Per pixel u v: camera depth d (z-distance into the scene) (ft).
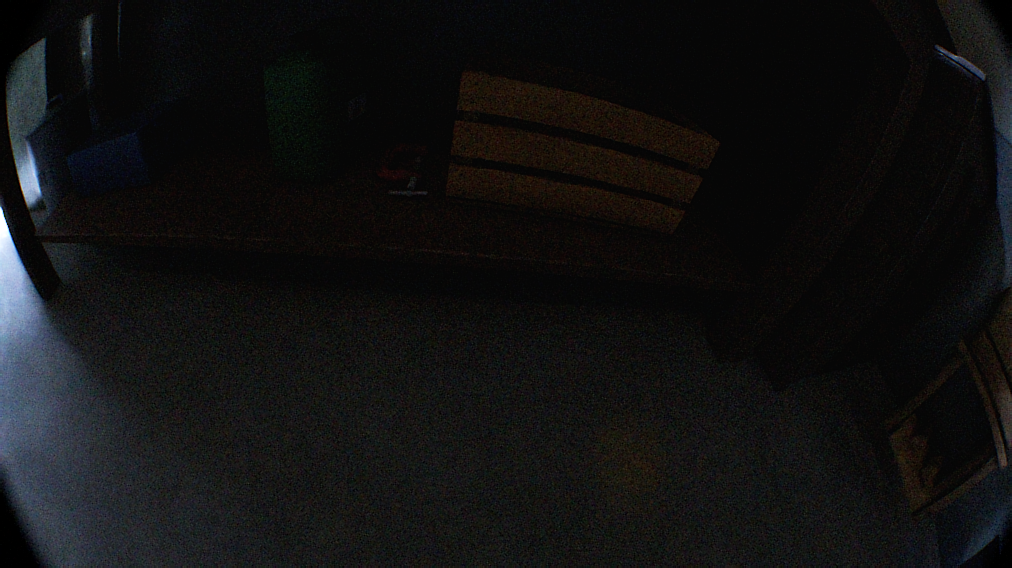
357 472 1.251
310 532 0.997
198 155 1.683
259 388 1.369
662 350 2.143
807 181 1.834
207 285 1.674
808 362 1.790
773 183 2.170
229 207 1.368
